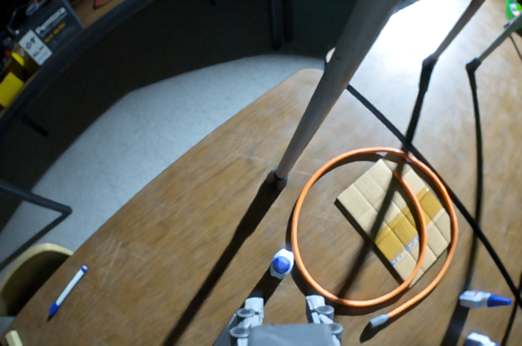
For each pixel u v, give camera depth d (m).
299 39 1.401
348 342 0.322
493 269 0.324
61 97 1.465
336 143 0.409
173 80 1.380
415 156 0.408
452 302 0.320
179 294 0.360
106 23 0.642
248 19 1.484
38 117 1.445
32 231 1.191
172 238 0.385
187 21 1.532
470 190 0.368
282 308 0.346
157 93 1.363
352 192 0.381
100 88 1.432
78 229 1.173
